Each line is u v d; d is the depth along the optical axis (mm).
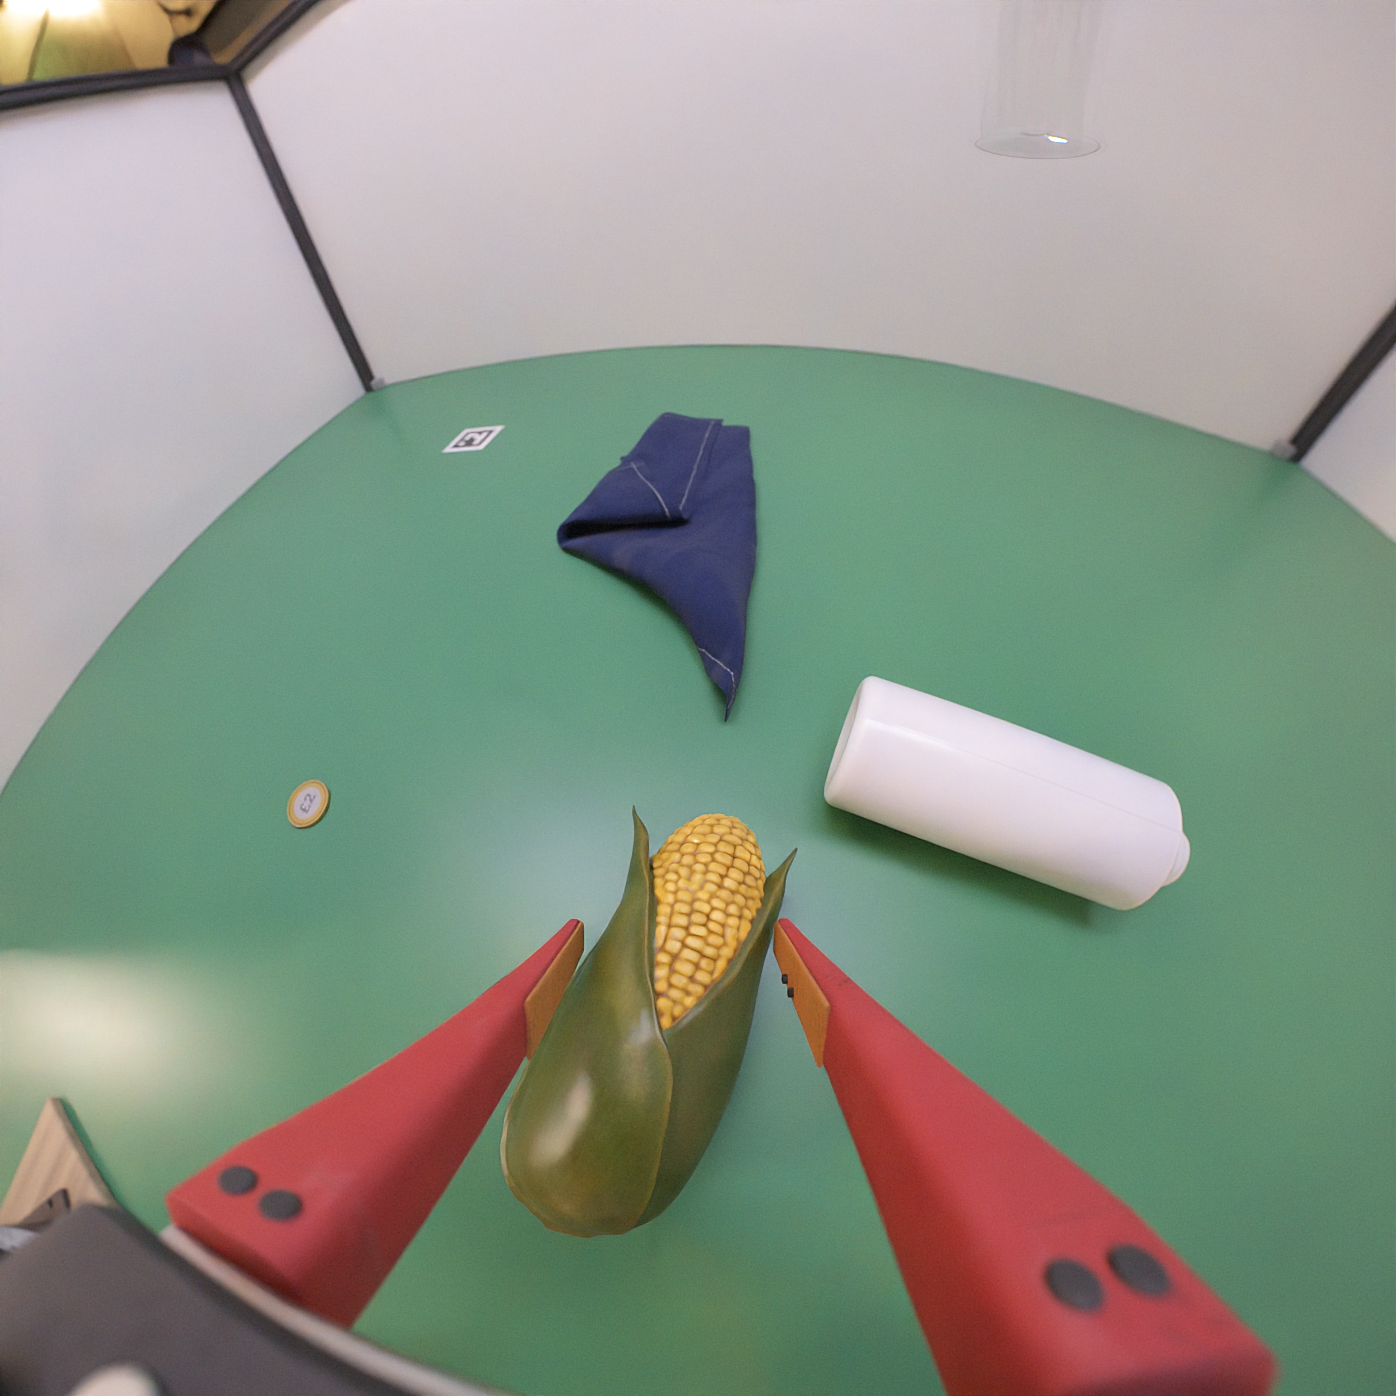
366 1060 159
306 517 480
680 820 194
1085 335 273
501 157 403
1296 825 73
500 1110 139
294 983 185
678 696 232
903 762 136
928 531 254
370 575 367
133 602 505
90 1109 145
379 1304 89
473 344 654
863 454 318
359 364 726
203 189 381
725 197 372
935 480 282
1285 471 169
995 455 285
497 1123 136
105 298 347
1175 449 235
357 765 254
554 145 376
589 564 307
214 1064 162
